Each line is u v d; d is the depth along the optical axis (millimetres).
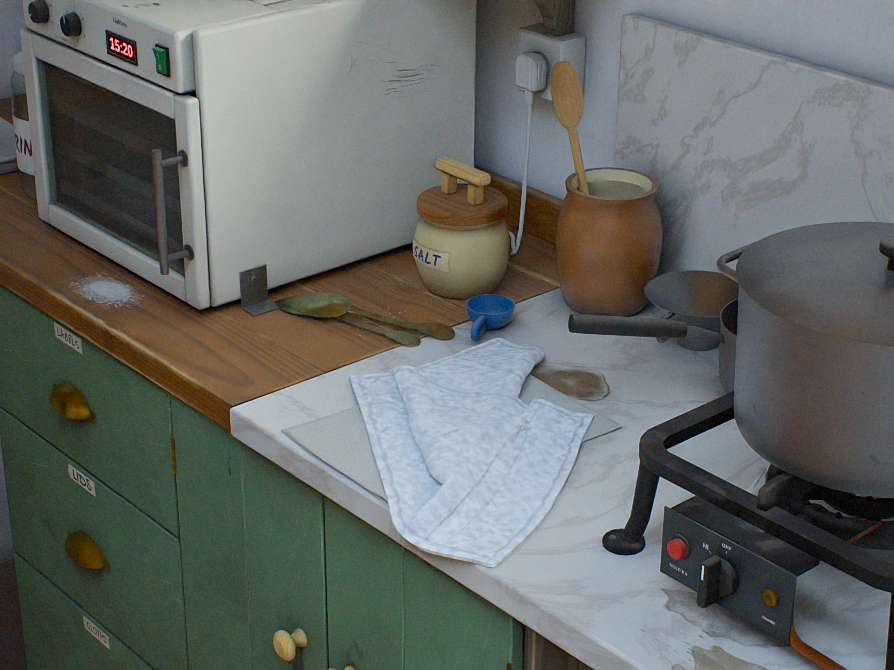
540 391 1986
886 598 1623
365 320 2163
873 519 1611
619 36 2211
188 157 2068
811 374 1495
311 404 1963
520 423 1887
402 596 1820
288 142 2153
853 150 1952
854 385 1477
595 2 2227
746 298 1553
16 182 2589
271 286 2212
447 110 2311
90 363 2232
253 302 2198
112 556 2345
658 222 2139
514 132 2415
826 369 1484
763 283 1553
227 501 2052
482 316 2111
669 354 2081
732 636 1568
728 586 1529
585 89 2285
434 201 2200
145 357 2086
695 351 2089
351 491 1807
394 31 2206
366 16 2168
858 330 1467
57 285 2254
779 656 1541
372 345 2100
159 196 2067
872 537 1575
